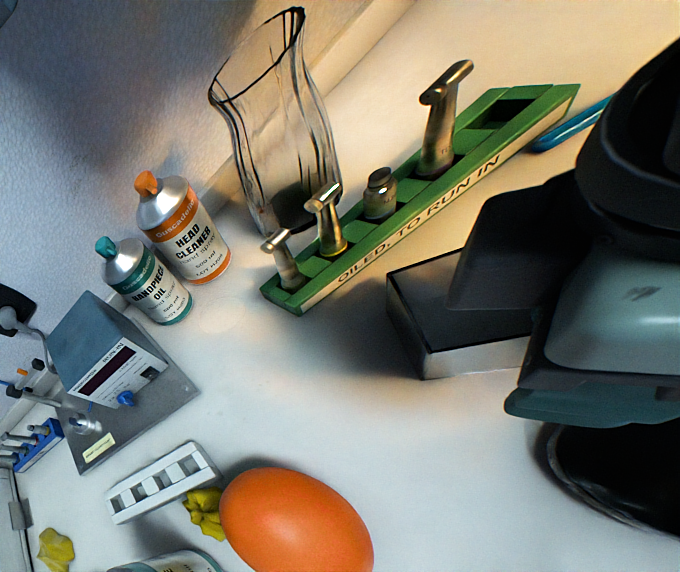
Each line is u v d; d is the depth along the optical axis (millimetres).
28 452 613
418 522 216
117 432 454
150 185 293
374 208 250
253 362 334
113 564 411
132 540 397
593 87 205
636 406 103
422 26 291
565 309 84
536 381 97
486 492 198
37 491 594
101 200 384
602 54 206
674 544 151
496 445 199
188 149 365
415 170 244
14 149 319
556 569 173
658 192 61
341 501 197
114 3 258
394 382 244
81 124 318
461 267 102
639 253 71
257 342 337
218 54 303
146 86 307
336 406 269
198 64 305
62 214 385
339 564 179
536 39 231
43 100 295
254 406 322
